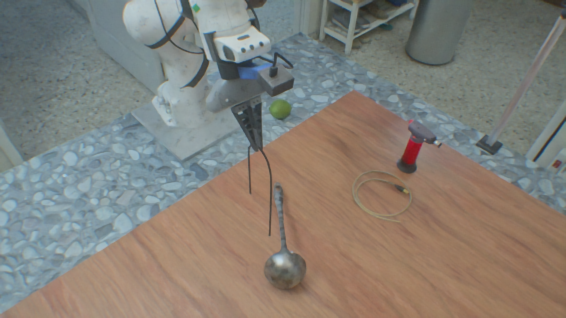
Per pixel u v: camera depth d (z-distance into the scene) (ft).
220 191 3.433
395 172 3.673
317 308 2.767
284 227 3.210
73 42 10.229
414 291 2.883
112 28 8.846
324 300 2.808
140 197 3.366
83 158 3.639
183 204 3.323
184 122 3.864
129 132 3.898
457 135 4.075
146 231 3.130
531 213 3.416
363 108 4.292
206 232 3.147
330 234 3.184
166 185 3.466
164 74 8.294
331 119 4.145
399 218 3.320
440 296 2.866
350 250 3.092
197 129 3.906
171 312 2.704
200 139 3.813
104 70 9.461
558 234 3.279
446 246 3.154
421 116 4.258
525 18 12.236
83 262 2.927
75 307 2.699
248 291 2.829
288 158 3.736
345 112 4.233
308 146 3.857
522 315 2.796
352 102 4.355
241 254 3.027
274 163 3.685
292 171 3.627
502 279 2.979
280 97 4.377
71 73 9.324
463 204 3.451
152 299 2.760
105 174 3.521
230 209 3.308
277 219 3.260
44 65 9.494
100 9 8.781
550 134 5.566
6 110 8.347
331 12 10.681
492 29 11.666
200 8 2.012
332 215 3.311
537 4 12.946
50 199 3.312
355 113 4.229
